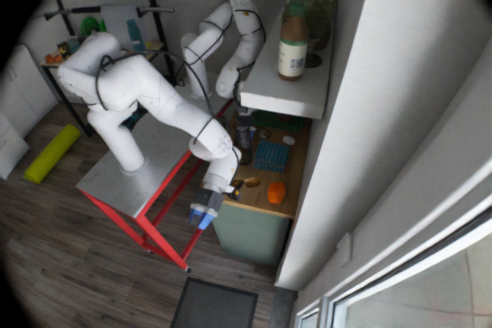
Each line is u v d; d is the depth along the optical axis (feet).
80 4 5.338
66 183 6.421
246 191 3.272
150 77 1.761
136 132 3.693
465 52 0.884
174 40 5.768
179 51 5.993
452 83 1.003
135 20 4.748
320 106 1.760
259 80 1.921
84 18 5.663
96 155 7.036
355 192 1.822
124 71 1.624
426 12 0.819
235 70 3.246
